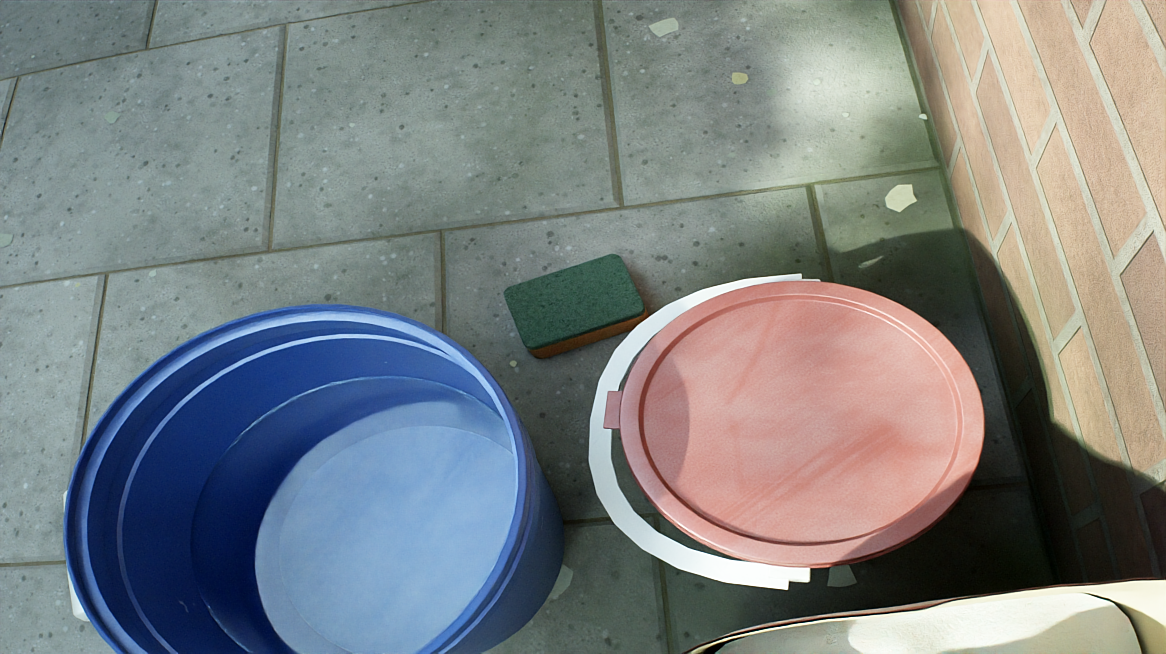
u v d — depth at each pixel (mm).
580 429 746
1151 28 380
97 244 899
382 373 648
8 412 838
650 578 691
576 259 809
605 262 766
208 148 925
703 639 668
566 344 759
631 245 806
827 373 579
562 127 868
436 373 626
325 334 600
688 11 899
